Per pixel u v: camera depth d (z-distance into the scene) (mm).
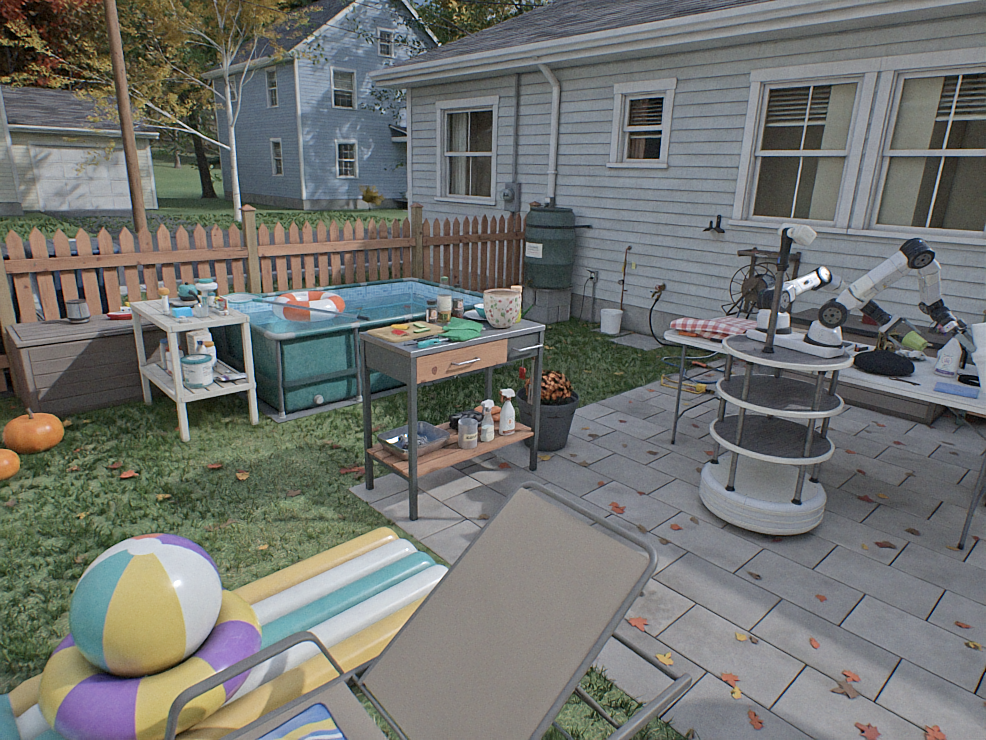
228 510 3158
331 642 2148
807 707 2070
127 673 1729
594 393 4936
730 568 2797
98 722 1633
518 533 1810
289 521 3075
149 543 1810
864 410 4785
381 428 4209
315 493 3346
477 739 1459
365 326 4575
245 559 2769
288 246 5650
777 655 2292
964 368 3318
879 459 3944
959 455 4035
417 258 6639
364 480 3501
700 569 2784
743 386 2926
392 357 2971
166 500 3224
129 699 1667
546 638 1555
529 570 1711
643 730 1970
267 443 3933
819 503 3005
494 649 1596
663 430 4299
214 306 4112
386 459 3195
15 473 3410
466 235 7016
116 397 4428
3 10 24374
